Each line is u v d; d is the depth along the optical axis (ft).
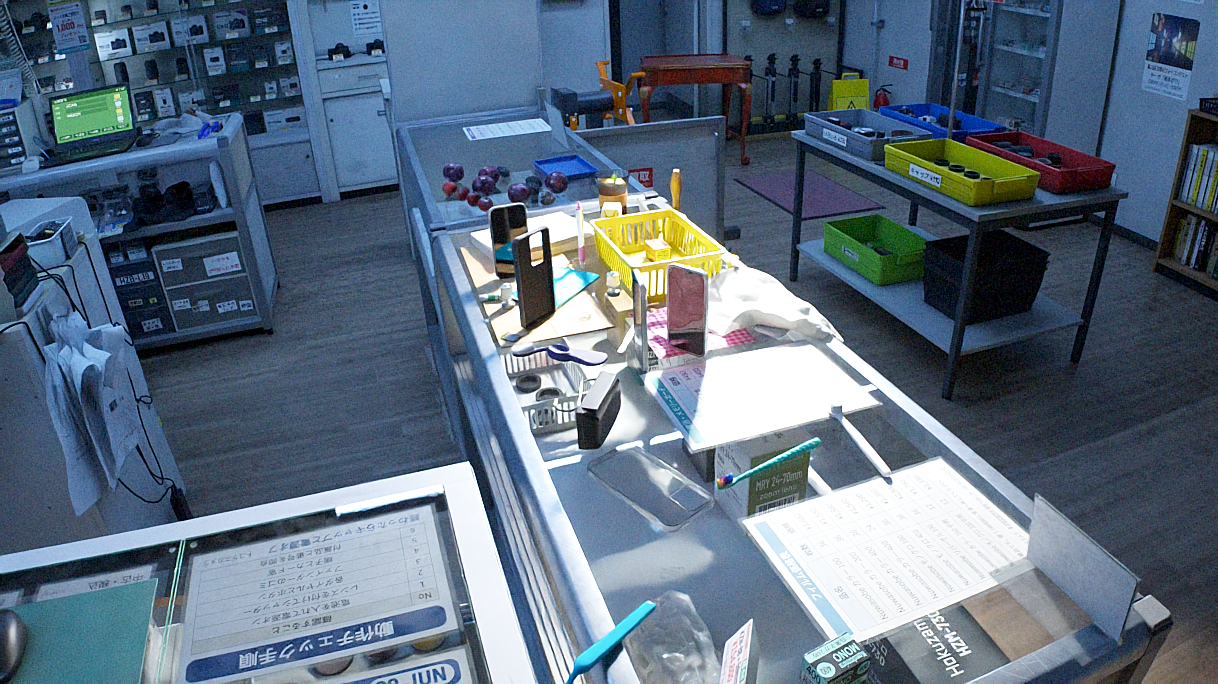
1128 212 13.221
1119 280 11.789
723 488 3.153
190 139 10.007
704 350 4.075
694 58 17.575
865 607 2.566
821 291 11.774
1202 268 11.398
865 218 11.567
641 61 17.818
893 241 11.365
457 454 8.482
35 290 5.210
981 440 8.271
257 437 8.873
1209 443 7.897
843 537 2.878
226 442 8.794
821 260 11.255
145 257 10.348
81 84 13.991
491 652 2.465
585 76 18.975
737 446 4.234
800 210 11.575
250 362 10.504
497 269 5.077
